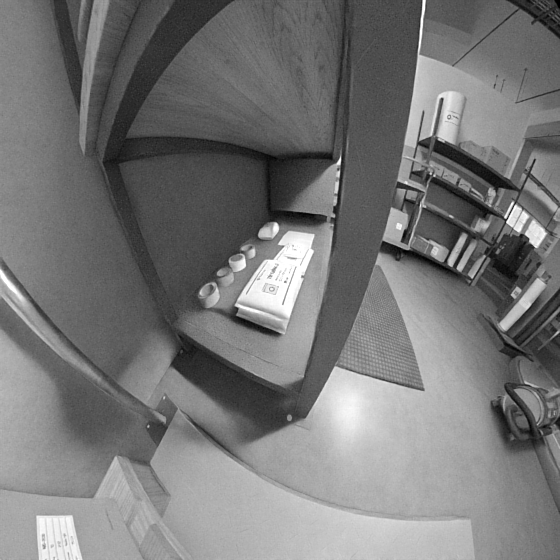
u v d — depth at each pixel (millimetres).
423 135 772
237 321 525
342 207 98
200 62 98
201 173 559
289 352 430
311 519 218
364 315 773
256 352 436
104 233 240
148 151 249
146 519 126
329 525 201
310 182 1008
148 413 355
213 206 718
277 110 311
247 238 1184
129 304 381
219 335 485
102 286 268
